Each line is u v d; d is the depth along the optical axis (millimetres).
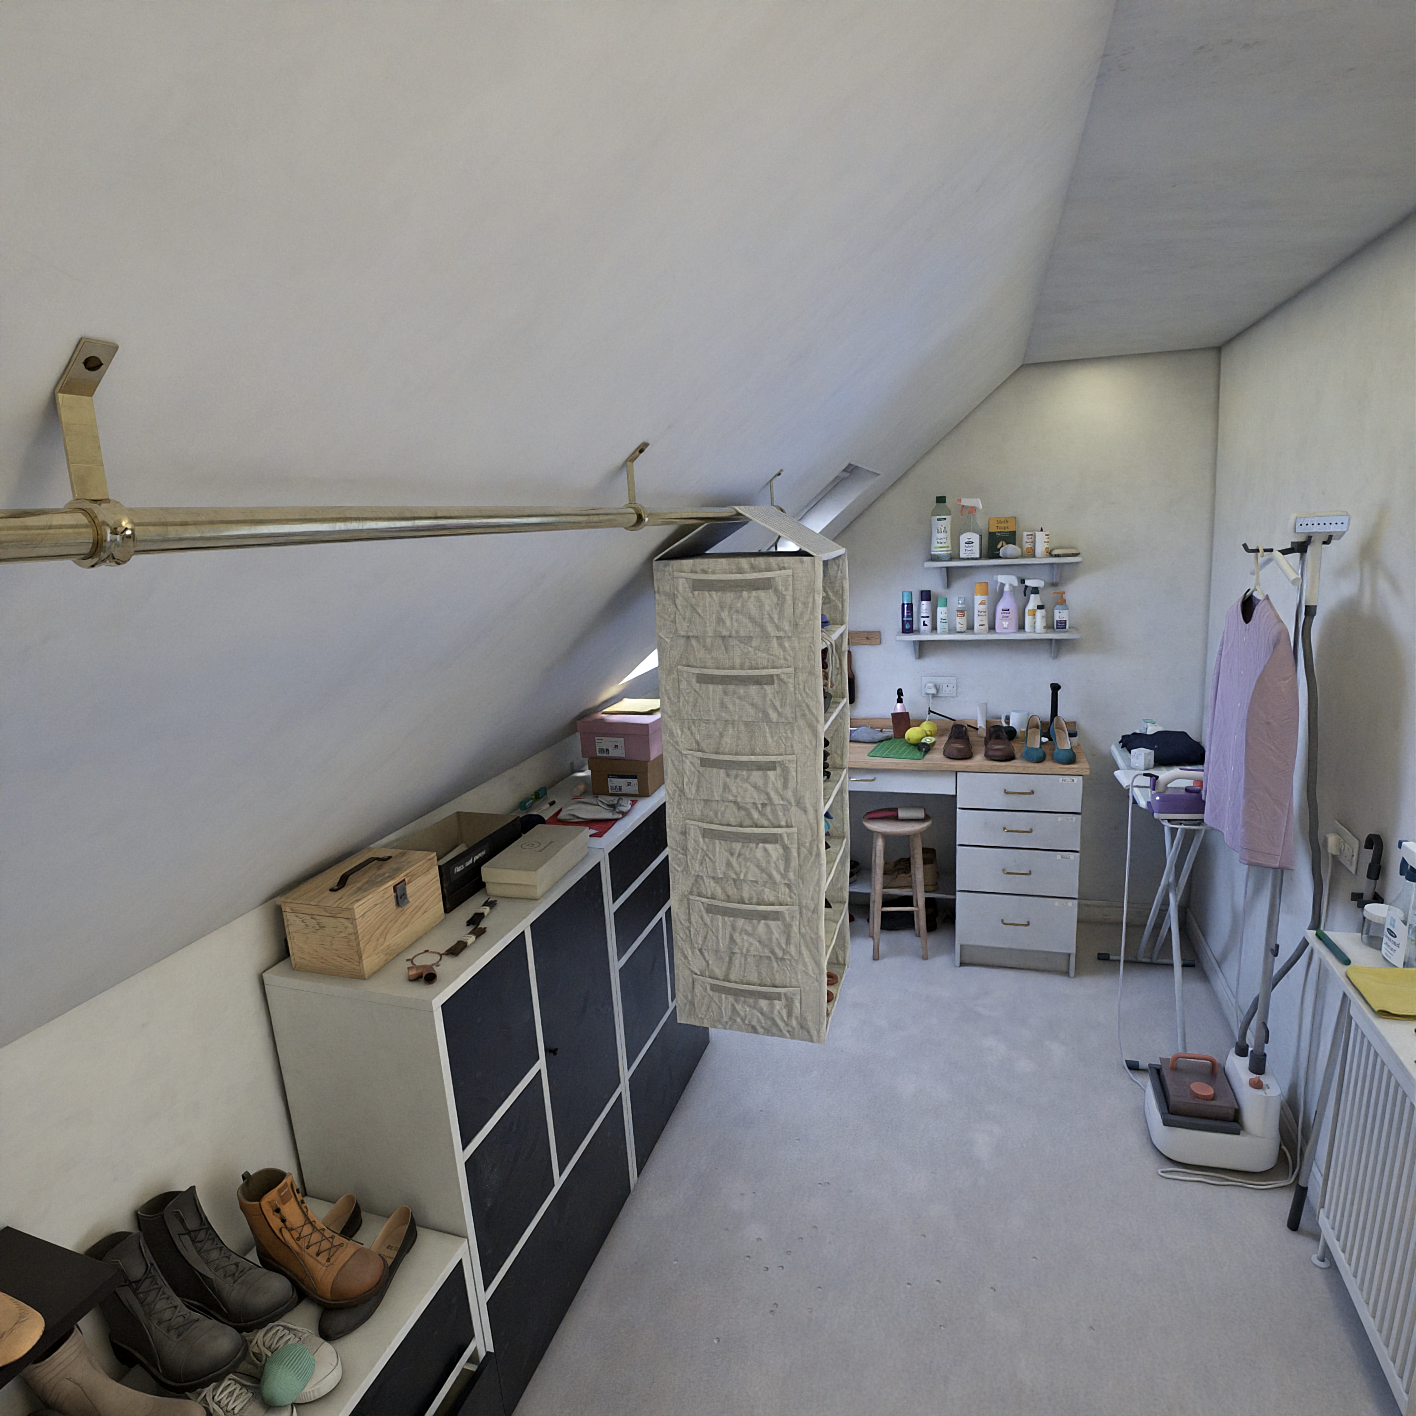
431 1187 1562
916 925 3631
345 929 1529
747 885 1608
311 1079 1602
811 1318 1898
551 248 581
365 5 346
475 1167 1587
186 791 900
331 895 1559
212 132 345
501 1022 1675
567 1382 1777
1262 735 1880
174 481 503
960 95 840
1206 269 2036
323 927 1543
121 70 299
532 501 935
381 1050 1525
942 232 1179
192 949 1457
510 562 1046
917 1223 2146
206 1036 1482
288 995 1572
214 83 328
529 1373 1774
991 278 1647
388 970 1573
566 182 534
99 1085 1290
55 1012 1202
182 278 393
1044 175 1302
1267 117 1210
